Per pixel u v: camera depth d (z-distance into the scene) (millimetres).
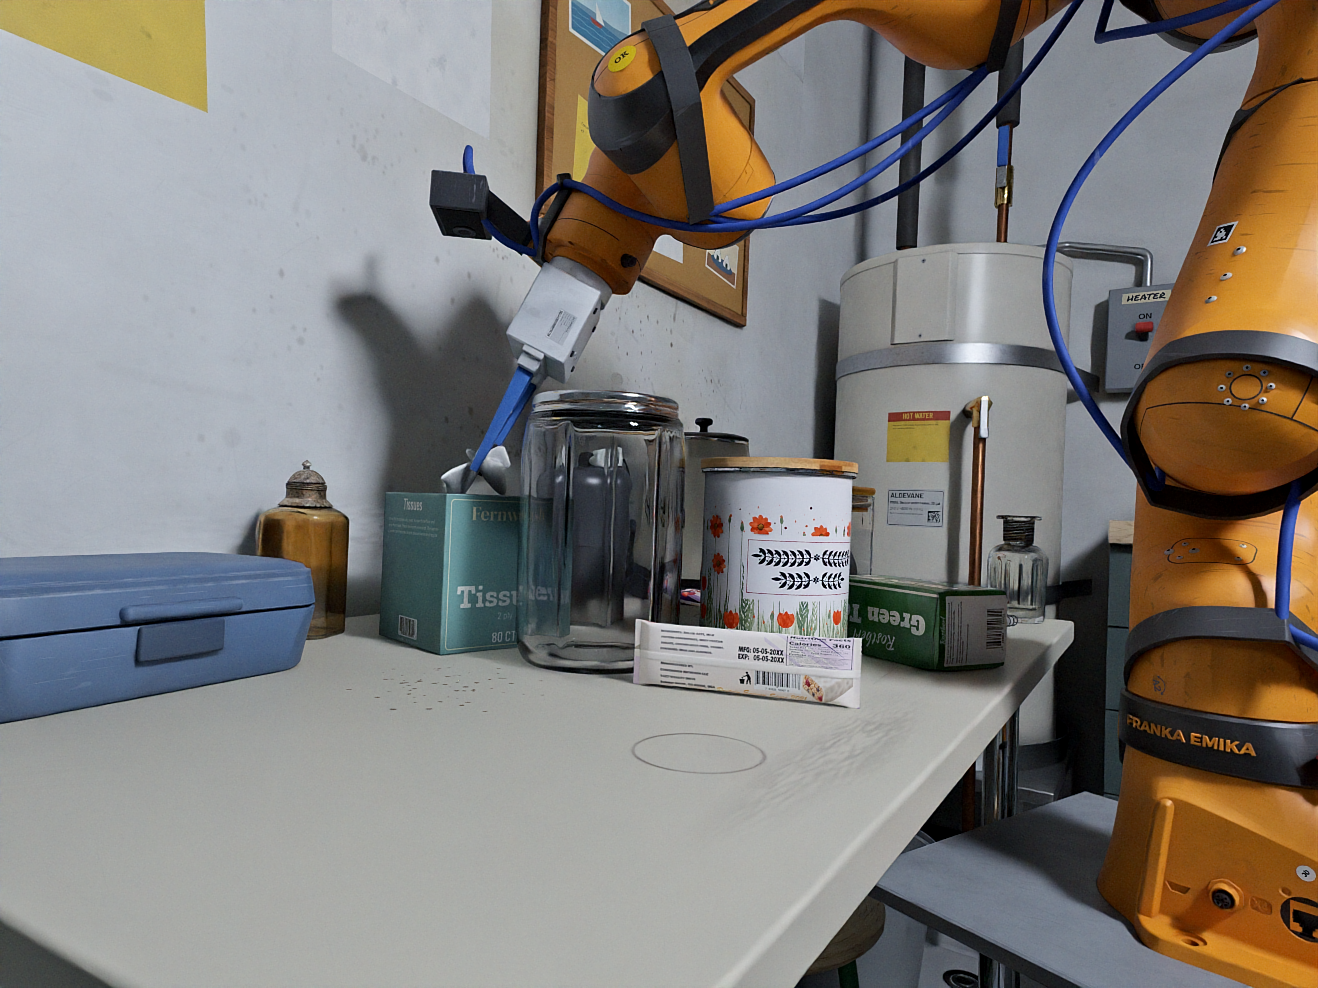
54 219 617
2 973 237
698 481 1039
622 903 252
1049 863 628
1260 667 513
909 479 1624
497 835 299
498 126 1008
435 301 928
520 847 289
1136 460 566
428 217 917
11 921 237
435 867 272
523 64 1044
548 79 1061
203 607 496
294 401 783
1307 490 513
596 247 702
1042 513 1622
